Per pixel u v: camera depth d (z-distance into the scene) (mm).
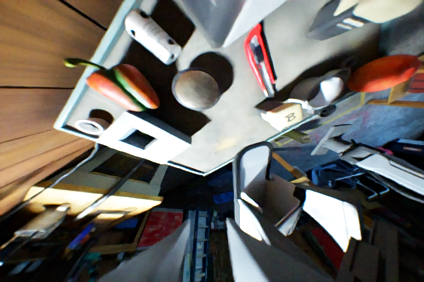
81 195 531
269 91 236
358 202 95
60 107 217
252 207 109
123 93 148
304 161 2340
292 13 163
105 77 132
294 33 179
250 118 285
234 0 74
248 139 339
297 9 160
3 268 1485
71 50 150
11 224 633
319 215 118
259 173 145
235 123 289
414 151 1998
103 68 141
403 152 2088
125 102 158
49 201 526
